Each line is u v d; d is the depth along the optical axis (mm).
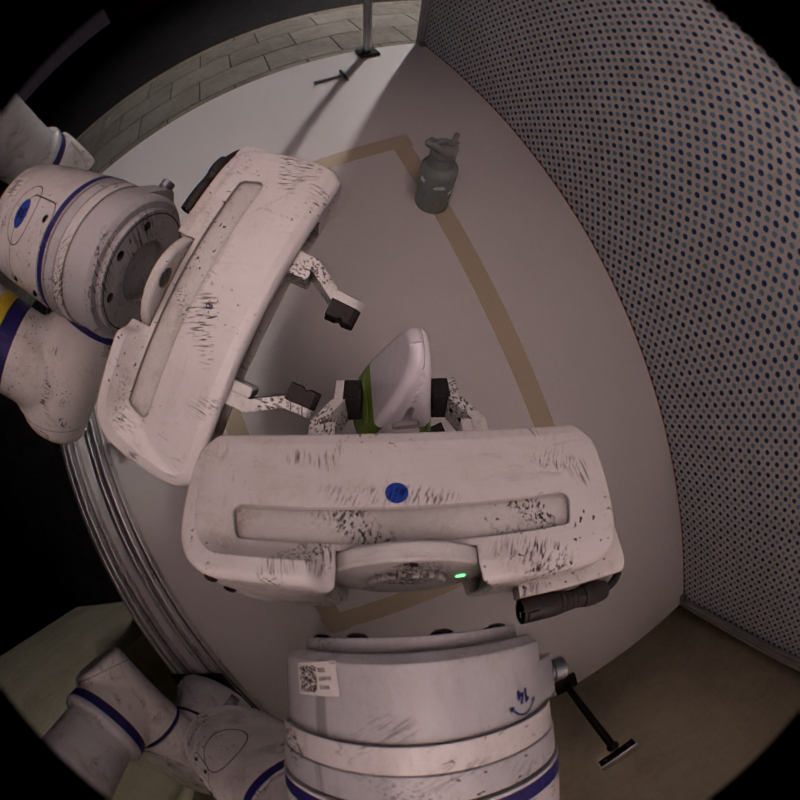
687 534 556
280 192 147
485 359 551
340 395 179
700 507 502
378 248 544
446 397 182
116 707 167
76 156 252
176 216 144
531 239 568
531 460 143
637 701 442
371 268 541
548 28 261
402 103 563
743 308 292
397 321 541
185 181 517
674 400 526
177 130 516
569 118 416
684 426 515
